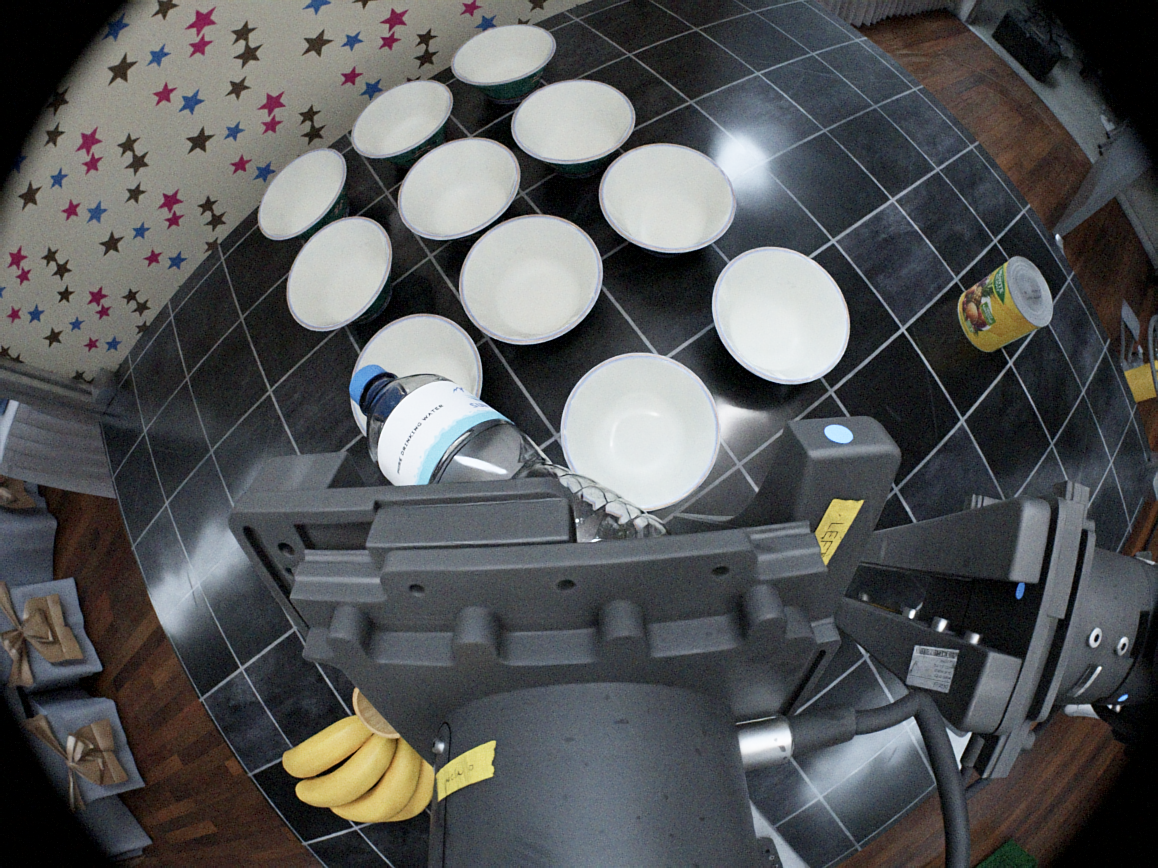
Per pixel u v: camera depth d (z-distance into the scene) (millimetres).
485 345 486
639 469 446
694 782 60
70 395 447
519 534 68
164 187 395
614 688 70
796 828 397
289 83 411
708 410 399
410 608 67
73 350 433
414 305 498
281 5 303
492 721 69
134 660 1269
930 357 448
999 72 1287
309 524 76
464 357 445
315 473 80
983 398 437
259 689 462
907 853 975
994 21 1340
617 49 526
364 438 485
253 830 1151
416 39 469
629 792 57
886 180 475
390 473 233
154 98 282
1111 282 1131
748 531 73
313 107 469
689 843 52
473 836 54
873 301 460
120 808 1113
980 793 974
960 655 94
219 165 438
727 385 462
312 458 84
